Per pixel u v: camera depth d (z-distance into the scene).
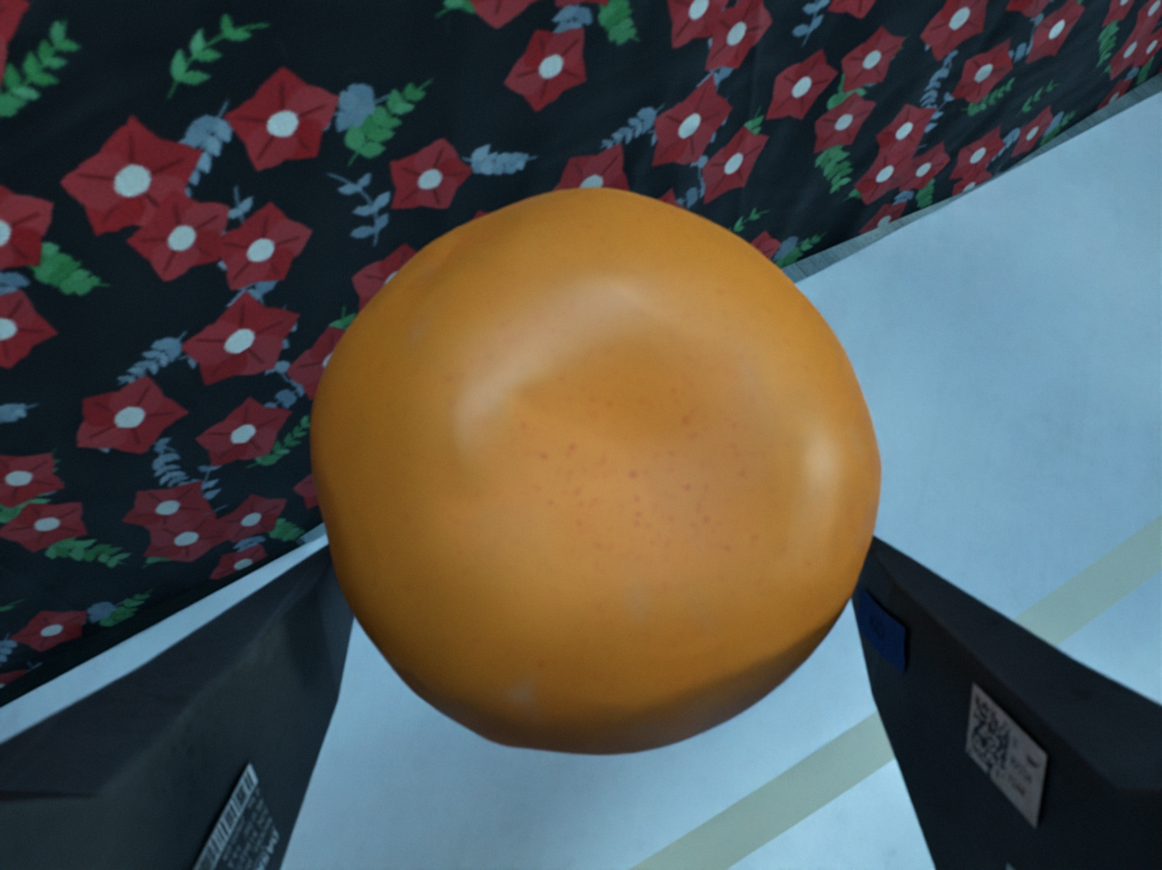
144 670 0.090
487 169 0.290
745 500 0.096
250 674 0.095
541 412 0.093
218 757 0.089
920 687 0.103
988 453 0.388
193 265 0.258
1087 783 0.073
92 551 0.331
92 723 0.081
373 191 0.276
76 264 0.234
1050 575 0.360
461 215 0.301
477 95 0.265
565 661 0.093
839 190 0.412
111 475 0.302
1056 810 0.077
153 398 0.285
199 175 0.238
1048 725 0.078
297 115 0.242
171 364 0.279
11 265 0.223
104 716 0.082
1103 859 0.071
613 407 0.095
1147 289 0.424
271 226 0.265
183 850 0.083
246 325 0.287
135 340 0.264
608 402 0.095
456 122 0.269
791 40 0.321
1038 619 0.351
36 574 0.326
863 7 0.324
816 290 0.437
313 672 0.110
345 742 0.348
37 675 0.603
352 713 0.354
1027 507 0.375
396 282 0.105
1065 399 0.398
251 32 0.217
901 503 0.380
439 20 0.239
